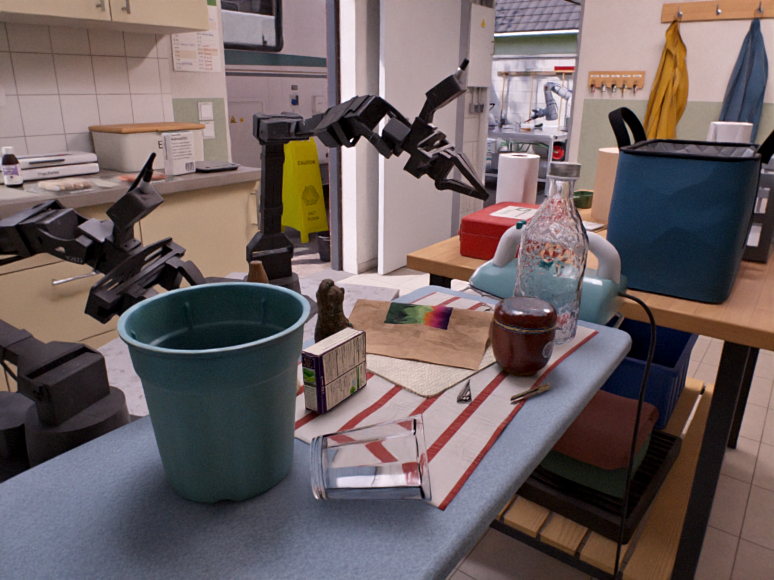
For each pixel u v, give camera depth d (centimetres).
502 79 1088.9
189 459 48.1
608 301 89.8
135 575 42.5
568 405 66.5
